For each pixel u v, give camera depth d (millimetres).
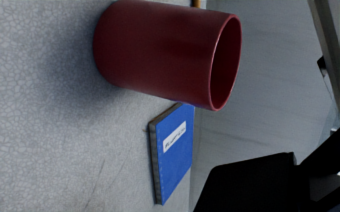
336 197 53
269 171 75
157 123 230
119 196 198
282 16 440
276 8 436
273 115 519
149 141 239
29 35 89
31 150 102
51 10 97
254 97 511
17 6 81
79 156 141
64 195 130
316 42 447
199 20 130
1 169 88
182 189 387
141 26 128
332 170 75
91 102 144
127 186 210
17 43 85
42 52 99
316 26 62
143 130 222
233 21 165
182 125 299
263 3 436
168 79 133
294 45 456
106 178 175
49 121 112
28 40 90
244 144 559
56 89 113
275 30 452
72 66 121
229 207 67
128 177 210
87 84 137
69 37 113
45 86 105
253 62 483
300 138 528
